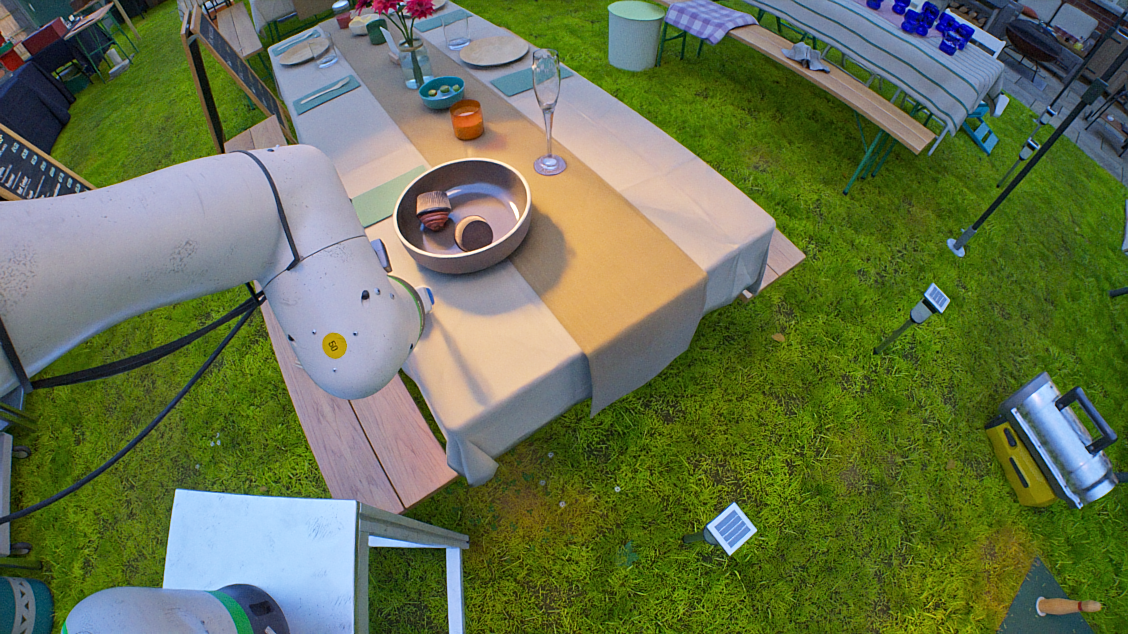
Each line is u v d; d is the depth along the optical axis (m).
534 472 1.306
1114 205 2.016
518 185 0.772
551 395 0.701
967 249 1.748
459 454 0.678
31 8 4.824
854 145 2.100
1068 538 1.012
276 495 1.246
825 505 1.208
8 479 1.067
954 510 1.144
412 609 1.096
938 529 1.120
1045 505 1.020
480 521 1.232
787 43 1.856
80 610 0.235
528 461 1.323
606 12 2.962
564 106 0.982
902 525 1.134
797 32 2.739
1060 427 0.950
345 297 0.316
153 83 3.089
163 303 0.228
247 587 0.450
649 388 1.421
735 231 0.774
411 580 1.125
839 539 1.145
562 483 1.278
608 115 0.961
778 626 1.028
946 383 1.390
